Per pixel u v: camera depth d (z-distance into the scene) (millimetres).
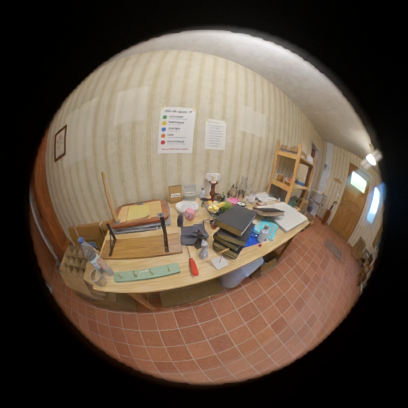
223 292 960
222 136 919
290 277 1015
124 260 433
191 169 988
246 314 708
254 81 608
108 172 684
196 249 574
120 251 456
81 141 390
